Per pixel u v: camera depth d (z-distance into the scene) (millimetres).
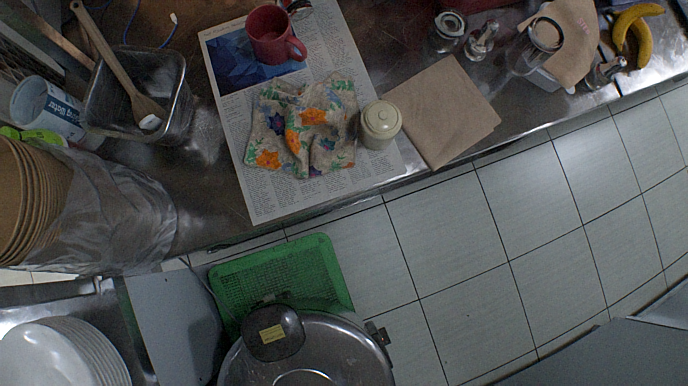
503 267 1458
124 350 607
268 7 673
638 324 1151
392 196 1509
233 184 709
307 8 722
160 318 804
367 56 752
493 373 1384
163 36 763
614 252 1461
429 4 773
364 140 686
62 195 392
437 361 1397
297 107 669
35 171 356
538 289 1440
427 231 1485
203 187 708
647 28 703
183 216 699
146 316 746
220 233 694
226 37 760
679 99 1589
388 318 1429
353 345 811
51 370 511
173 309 889
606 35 768
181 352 835
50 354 512
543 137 1549
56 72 1061
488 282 1449
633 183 1513
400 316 1430
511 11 773
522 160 1532
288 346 787
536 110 733
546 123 729
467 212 1496
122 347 608
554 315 1420
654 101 1585
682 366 763
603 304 1422
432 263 1464
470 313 1428
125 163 716
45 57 1055
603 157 1534
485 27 654
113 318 617
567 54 689
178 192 706
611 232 1476
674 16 786
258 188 707
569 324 1412
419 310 1433
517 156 1535
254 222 697
